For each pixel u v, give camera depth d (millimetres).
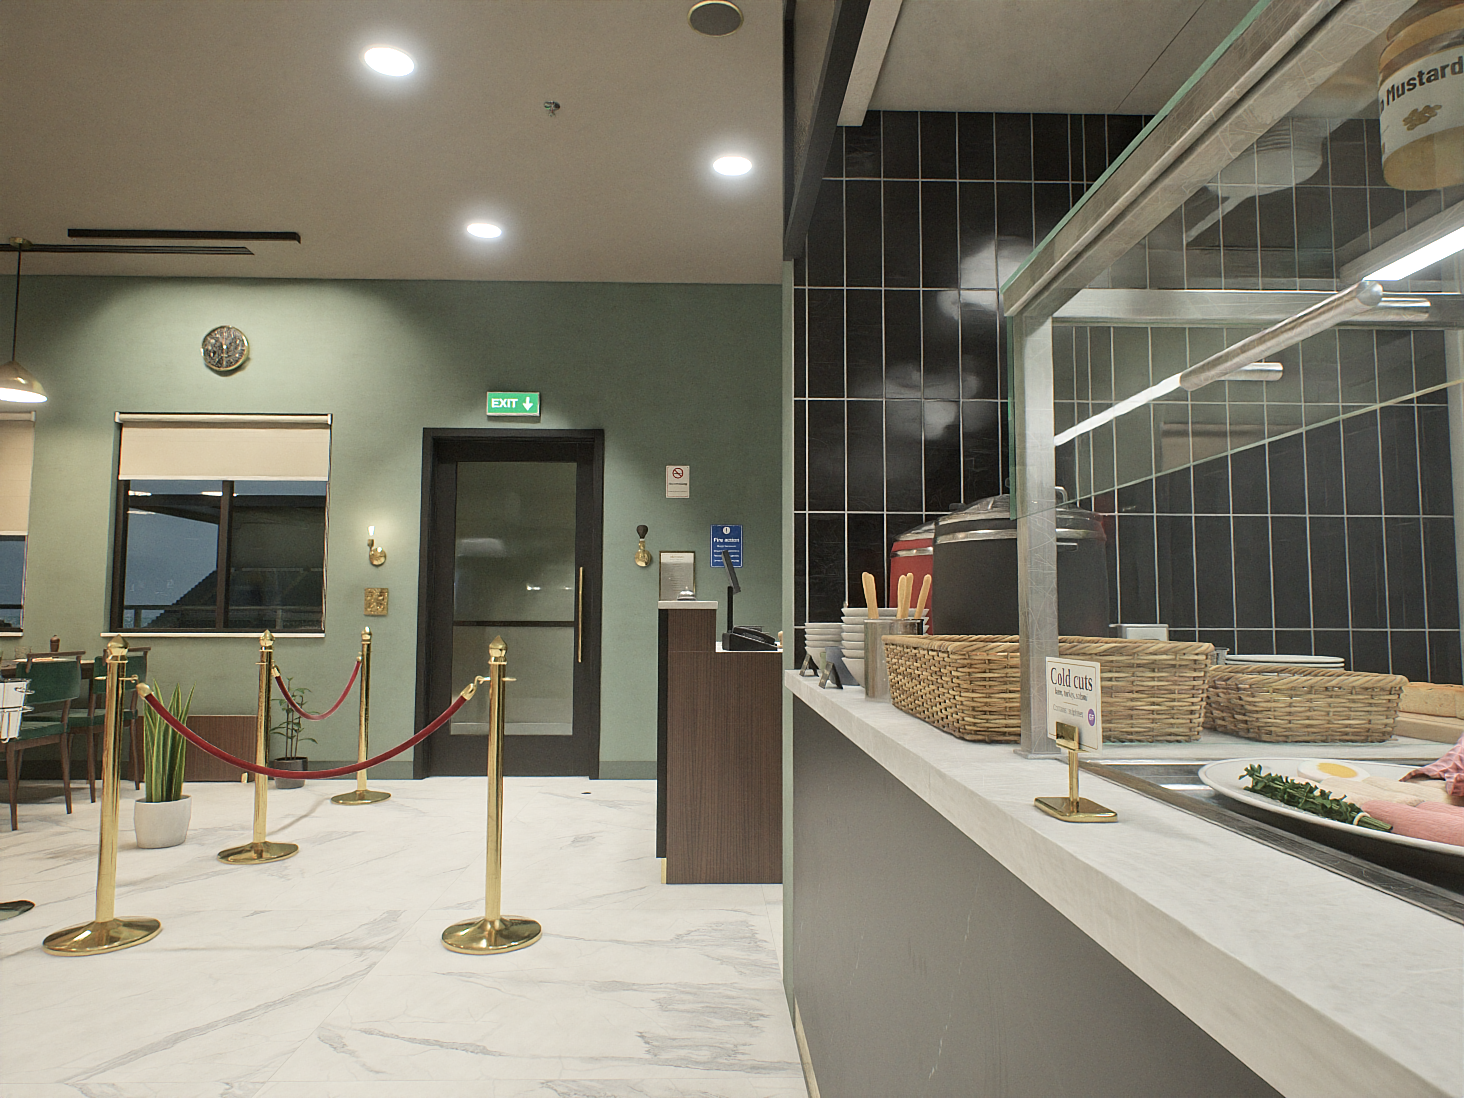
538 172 4573
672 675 3612
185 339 5975
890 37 2180
